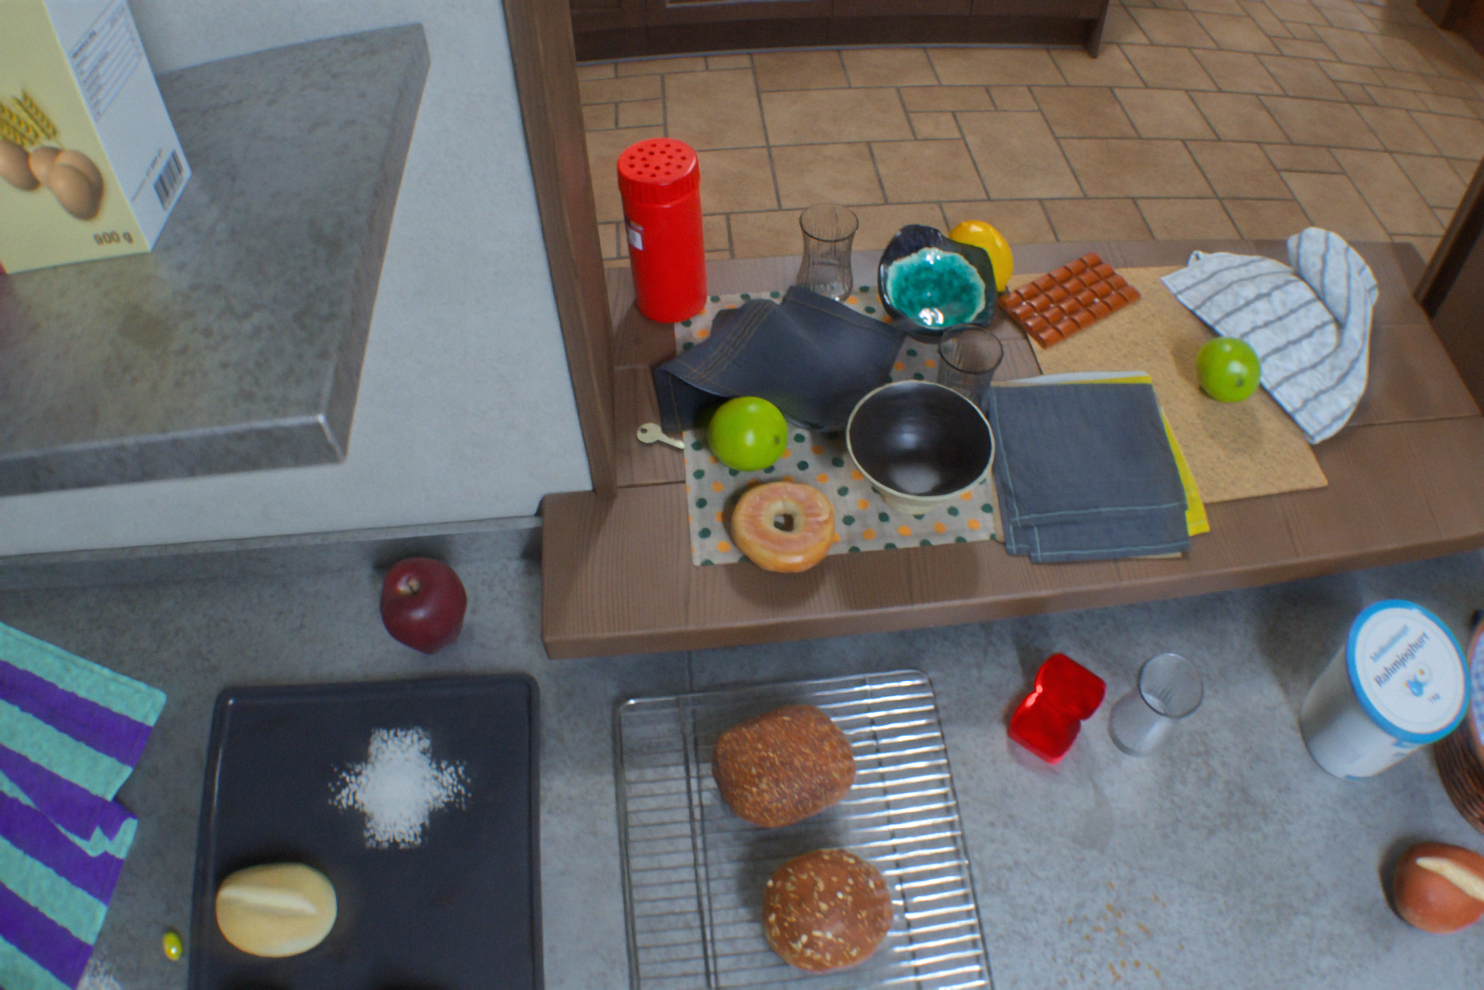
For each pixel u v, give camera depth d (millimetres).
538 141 611
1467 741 767
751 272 1086
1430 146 2913
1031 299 1050
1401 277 1099
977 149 2765
